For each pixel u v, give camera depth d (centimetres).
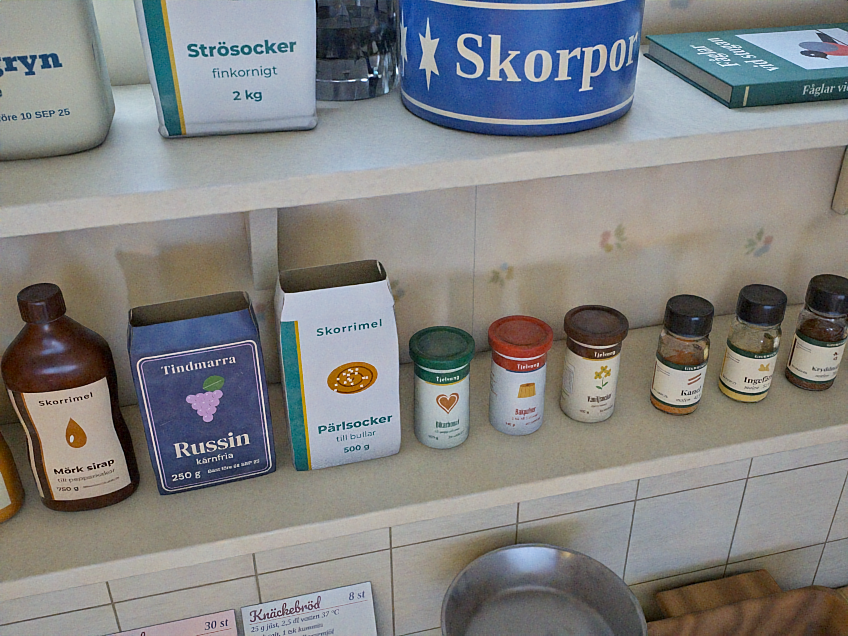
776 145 60.1
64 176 52.7
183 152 55.9
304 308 66.9
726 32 74.3
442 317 87.3
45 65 52.2
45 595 91.3
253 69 56.0
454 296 86.4
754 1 78.6
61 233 73.3
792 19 80.5
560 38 54.5
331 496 72.3
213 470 72.4
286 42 55.6
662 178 85.6
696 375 78.5
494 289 87.2
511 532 104.4
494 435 78.8
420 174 54.5
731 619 109.5
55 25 51.4
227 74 55.9
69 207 50.0
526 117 56.9
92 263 75.3
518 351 73.6
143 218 51.4
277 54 55.8
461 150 55.9
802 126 59.9
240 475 73.6
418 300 85.6
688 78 68.2
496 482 73.6
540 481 73.7
